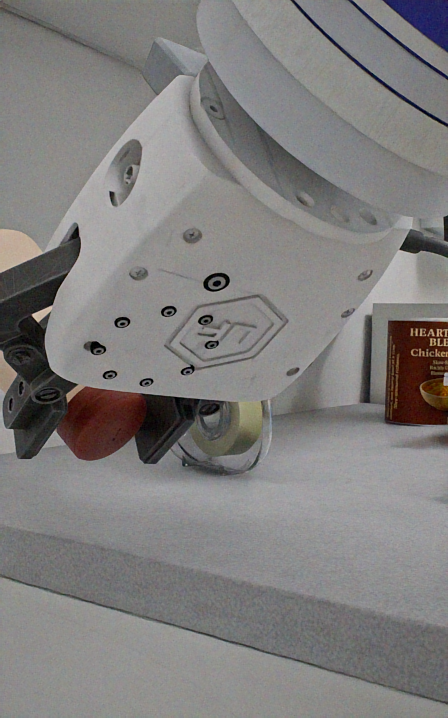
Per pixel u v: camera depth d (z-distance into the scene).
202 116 0.220
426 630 0.262
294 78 0.186
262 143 0.226
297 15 0.177
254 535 0.370
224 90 0.233
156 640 0.325
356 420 0.882
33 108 0.606
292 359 0.293
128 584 0.333
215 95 0.228
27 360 0.281
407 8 0.166
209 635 0.312
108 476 0.506
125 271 0.232
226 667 0.306
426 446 0.688
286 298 0.258
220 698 0.307
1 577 0.377
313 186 0.226
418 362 0.836
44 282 0.256
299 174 0.226
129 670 0.333
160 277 0.236
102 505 0.423
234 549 0.345
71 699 0.351
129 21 0.589
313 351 0.293
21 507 0.413
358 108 0.181
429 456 0.630
